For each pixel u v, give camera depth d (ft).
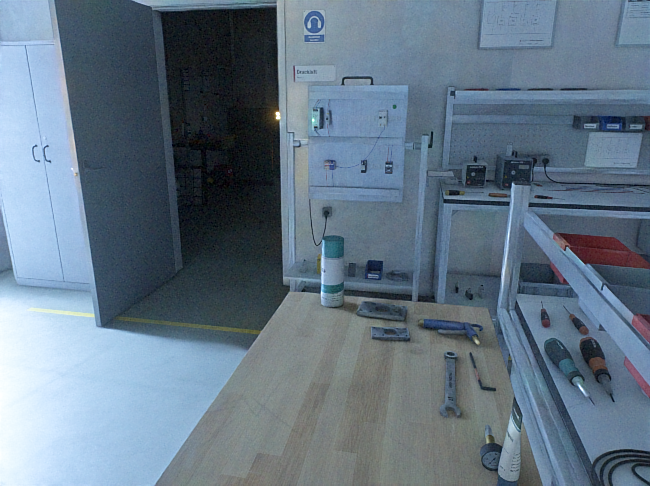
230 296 11.828
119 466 6.346
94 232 9.789
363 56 10.590
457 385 3.296
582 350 3.309
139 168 11.167
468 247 11.314
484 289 10.572
